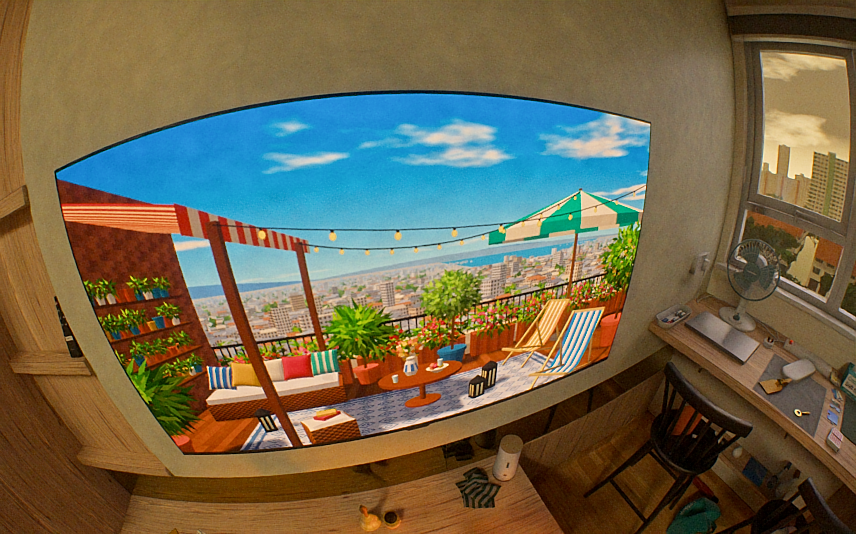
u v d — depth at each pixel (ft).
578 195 1.892
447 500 2.952
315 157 1.356
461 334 2.011
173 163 1.127
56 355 1.281
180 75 1.113
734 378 2.000
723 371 2.155
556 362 2.484
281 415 1.842
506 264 1.910
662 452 2.671
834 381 1.102
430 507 2.871
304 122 1.278
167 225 1.217
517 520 2.587
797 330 2.016
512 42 1.583
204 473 2.115
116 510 1.686
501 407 2.829
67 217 0.938
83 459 1.532
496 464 3.111
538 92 1.759
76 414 1.577
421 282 1.775
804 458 1.337
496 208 1.743
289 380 1.757
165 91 1.113
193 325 1.439
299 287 1.567
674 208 2.645
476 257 1.823
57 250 1.084
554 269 2.057
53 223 1.020
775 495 1.484
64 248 1.110
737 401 2.965
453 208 1.665
